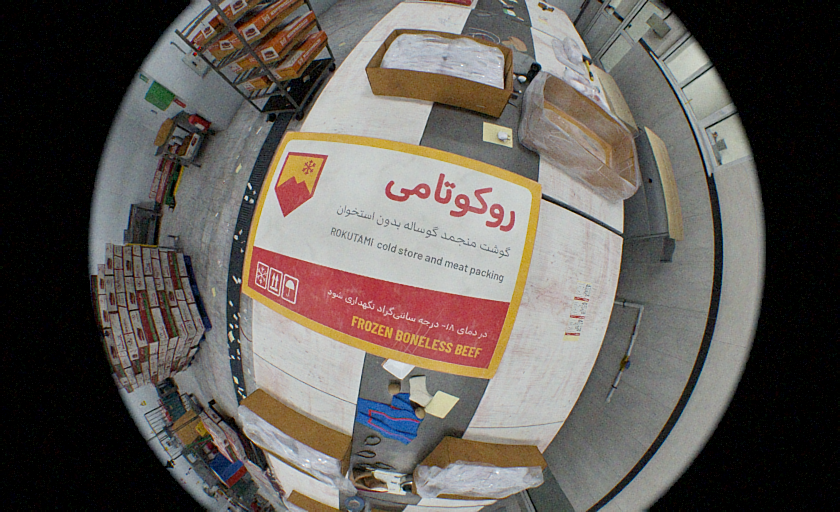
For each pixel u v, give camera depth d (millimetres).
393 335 320
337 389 636
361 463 609
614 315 1422
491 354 319
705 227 436
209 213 1527
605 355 1346
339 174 334
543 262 666
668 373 518
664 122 722
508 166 684
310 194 332
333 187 332
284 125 1580
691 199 581
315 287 323
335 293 323
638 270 1231
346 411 630
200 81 689
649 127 971
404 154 336
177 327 857
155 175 1072
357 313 321
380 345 319
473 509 571
